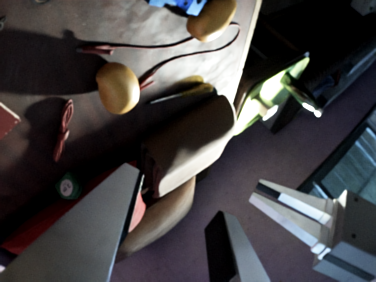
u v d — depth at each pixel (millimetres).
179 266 1378
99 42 393
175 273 1359
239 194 1574
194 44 555
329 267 261
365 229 252
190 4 363
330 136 1780
